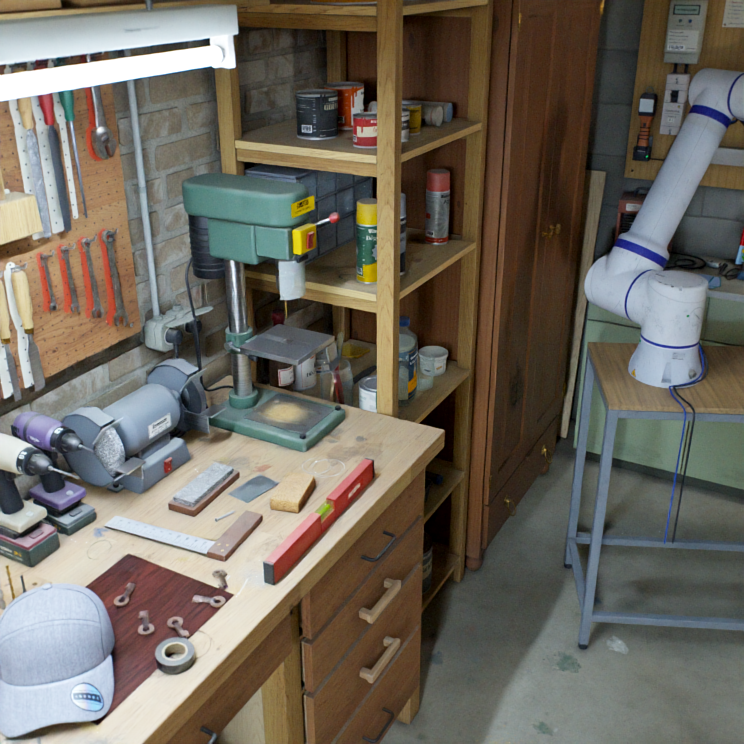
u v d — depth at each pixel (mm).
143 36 1202
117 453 1790
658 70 3349
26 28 1037
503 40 2343
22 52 1039
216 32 1330
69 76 1126
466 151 2439
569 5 2641
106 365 2033
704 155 2512
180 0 1739
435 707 2533
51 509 1765
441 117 2341
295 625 1736
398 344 2198
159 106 2015
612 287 2555
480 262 2616
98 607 1428
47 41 1066
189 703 1392
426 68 2475
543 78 2572
